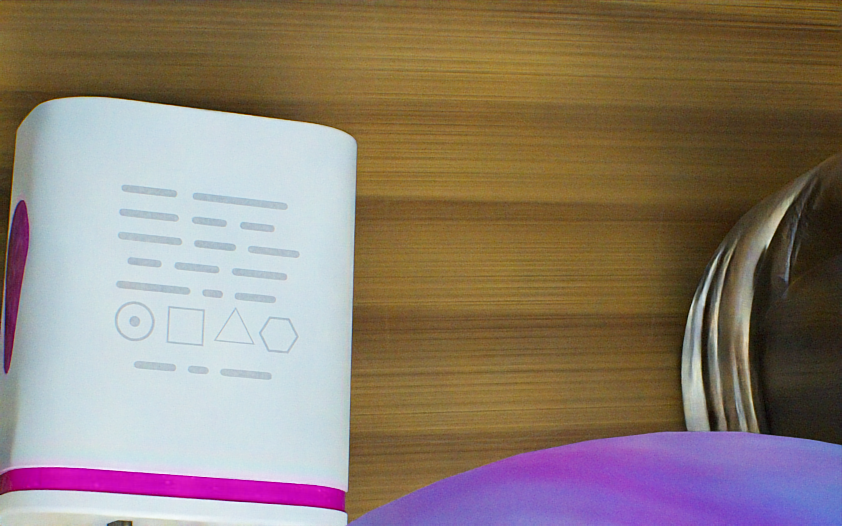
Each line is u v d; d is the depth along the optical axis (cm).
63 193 25.3
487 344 29.8
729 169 31.4
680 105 31.2
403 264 29.4
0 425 25.8
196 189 25.7
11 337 25.7
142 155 25.5
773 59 31.9
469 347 29.6
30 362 25.1
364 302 29.1
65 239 25.2
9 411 25.4
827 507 5.2
